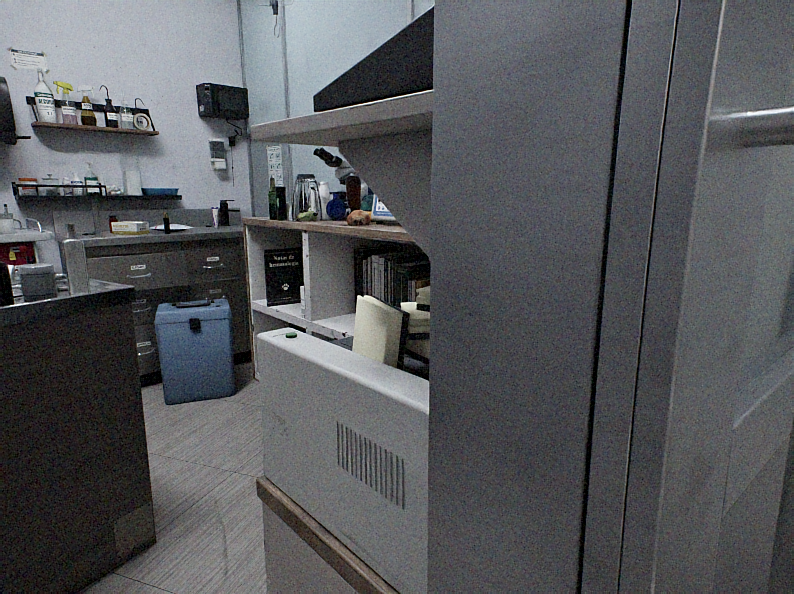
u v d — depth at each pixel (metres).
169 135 3.438
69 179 3.104
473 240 0.313
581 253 0.262
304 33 3.087
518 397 0.305
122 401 1.595
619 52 0.235
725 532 0.378
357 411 0.541
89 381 1.505
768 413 0.349
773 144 0.220
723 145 0.211
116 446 1.596
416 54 0.407
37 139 2.976
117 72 3.188
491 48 0.285
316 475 0.627
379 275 2.347
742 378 0.346
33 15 2.890
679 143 0.204
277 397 0.677
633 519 0.240
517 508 0.318
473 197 0.309
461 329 0.331
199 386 2.896
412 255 2.316
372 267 2.384
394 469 0.506
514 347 0.301
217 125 3.639
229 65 3.634
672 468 0.232
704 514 0.279
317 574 0.639
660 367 0.221
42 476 1.432
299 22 3.109
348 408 0.553
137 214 3.357
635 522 0.240
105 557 1.612
